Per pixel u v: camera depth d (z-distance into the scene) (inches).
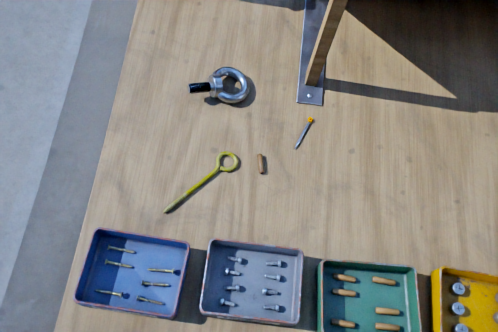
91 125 61.41
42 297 53.47
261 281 26.88
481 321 27.05
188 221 27.94
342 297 26.90
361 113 31.49
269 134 30.42
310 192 29.18
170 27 32.83
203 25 33.10
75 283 26.24
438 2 35.32
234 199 28.64
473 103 32.38
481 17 35.07
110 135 29.57
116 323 25.65
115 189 28.32
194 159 29.40
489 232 29.12
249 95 31.36
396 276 27.58
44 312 52.94
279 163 29.73
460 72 33.23
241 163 29.54
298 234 28.15
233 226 28.03
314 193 29.18
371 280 27.38
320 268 26.25
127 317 25.79
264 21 33.62
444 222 29.13
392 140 30.92
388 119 31.47
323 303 26.70
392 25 34.30
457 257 28.40
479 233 29.05
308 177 29.53
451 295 27.44
